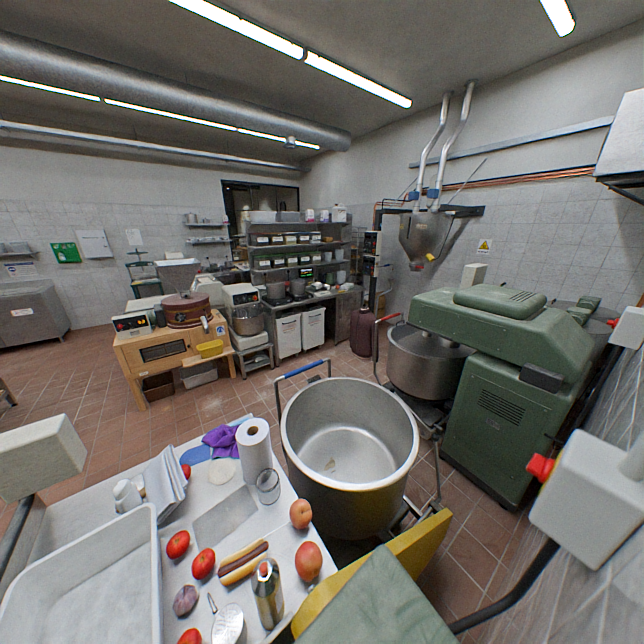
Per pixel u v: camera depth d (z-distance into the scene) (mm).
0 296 3235
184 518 801
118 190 3999
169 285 4883
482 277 2041
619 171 1421
